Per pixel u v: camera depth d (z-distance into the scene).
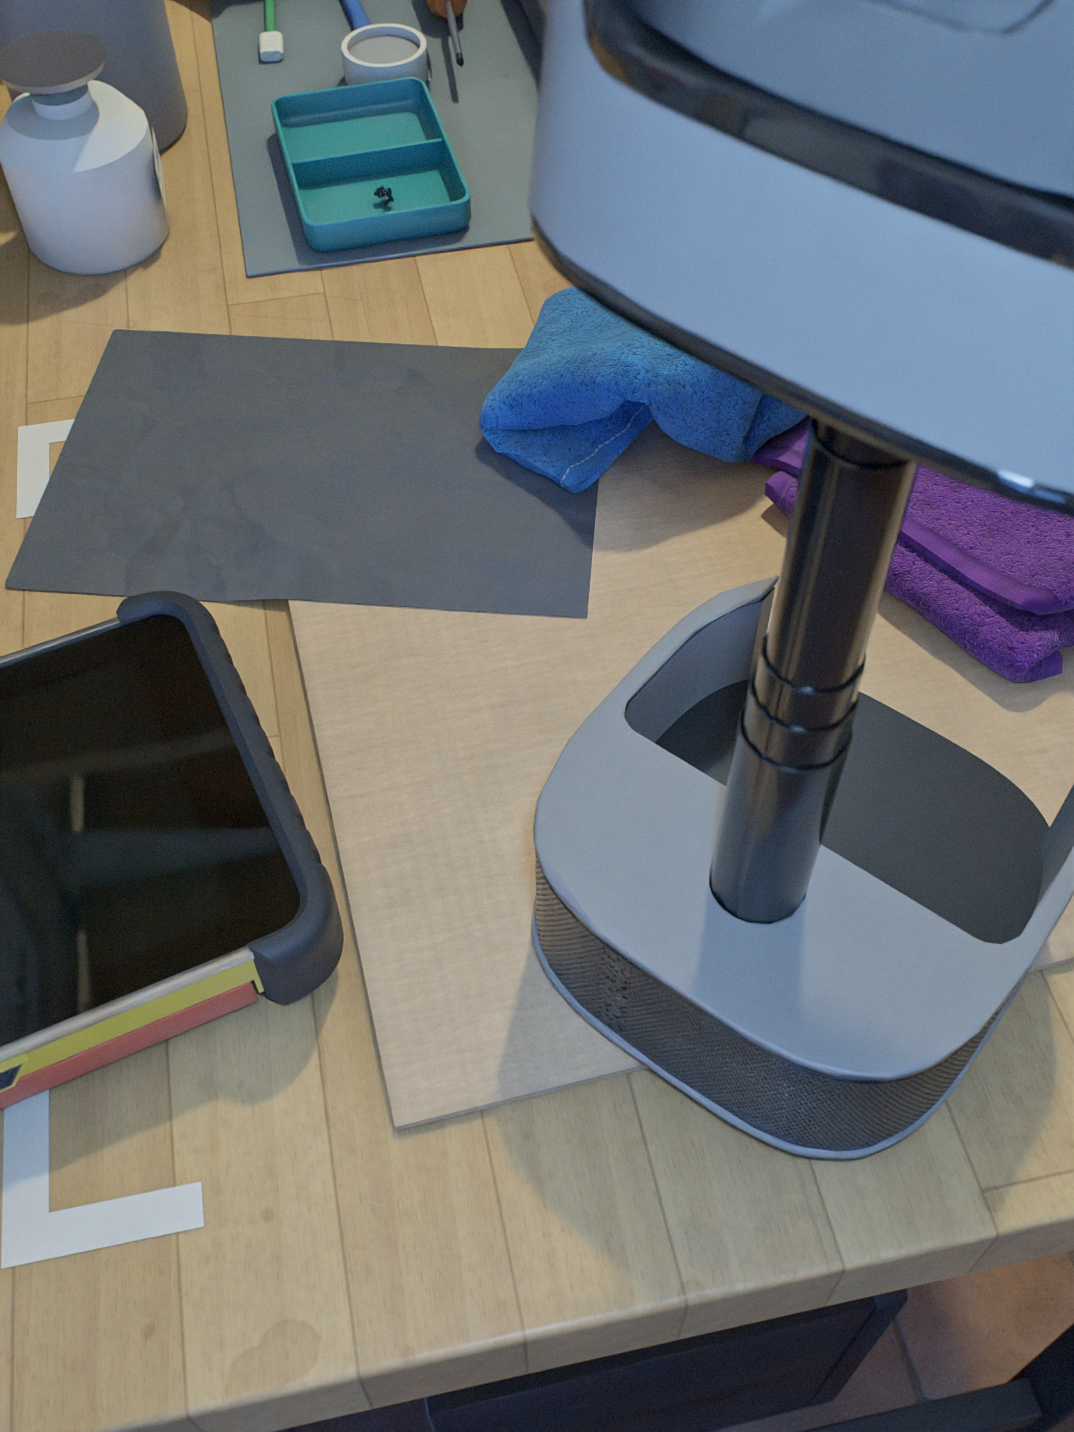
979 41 0.156
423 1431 1.067
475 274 0.618
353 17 0.740
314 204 0.644
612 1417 0.932
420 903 0.425
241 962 0.382
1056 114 0.155
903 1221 0.370
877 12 0.161
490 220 0.639
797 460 0.518
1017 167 0.161
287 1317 0.357
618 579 0.503
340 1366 0.350
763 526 0.519
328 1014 0.407
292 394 0.568
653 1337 0.378
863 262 0.175
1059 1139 0.383
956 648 0.483
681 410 0.497
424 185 0.652
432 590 0.500
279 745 0.465
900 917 0.351
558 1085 0.390
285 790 0.416
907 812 0.417
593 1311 0.357
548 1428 0.914
